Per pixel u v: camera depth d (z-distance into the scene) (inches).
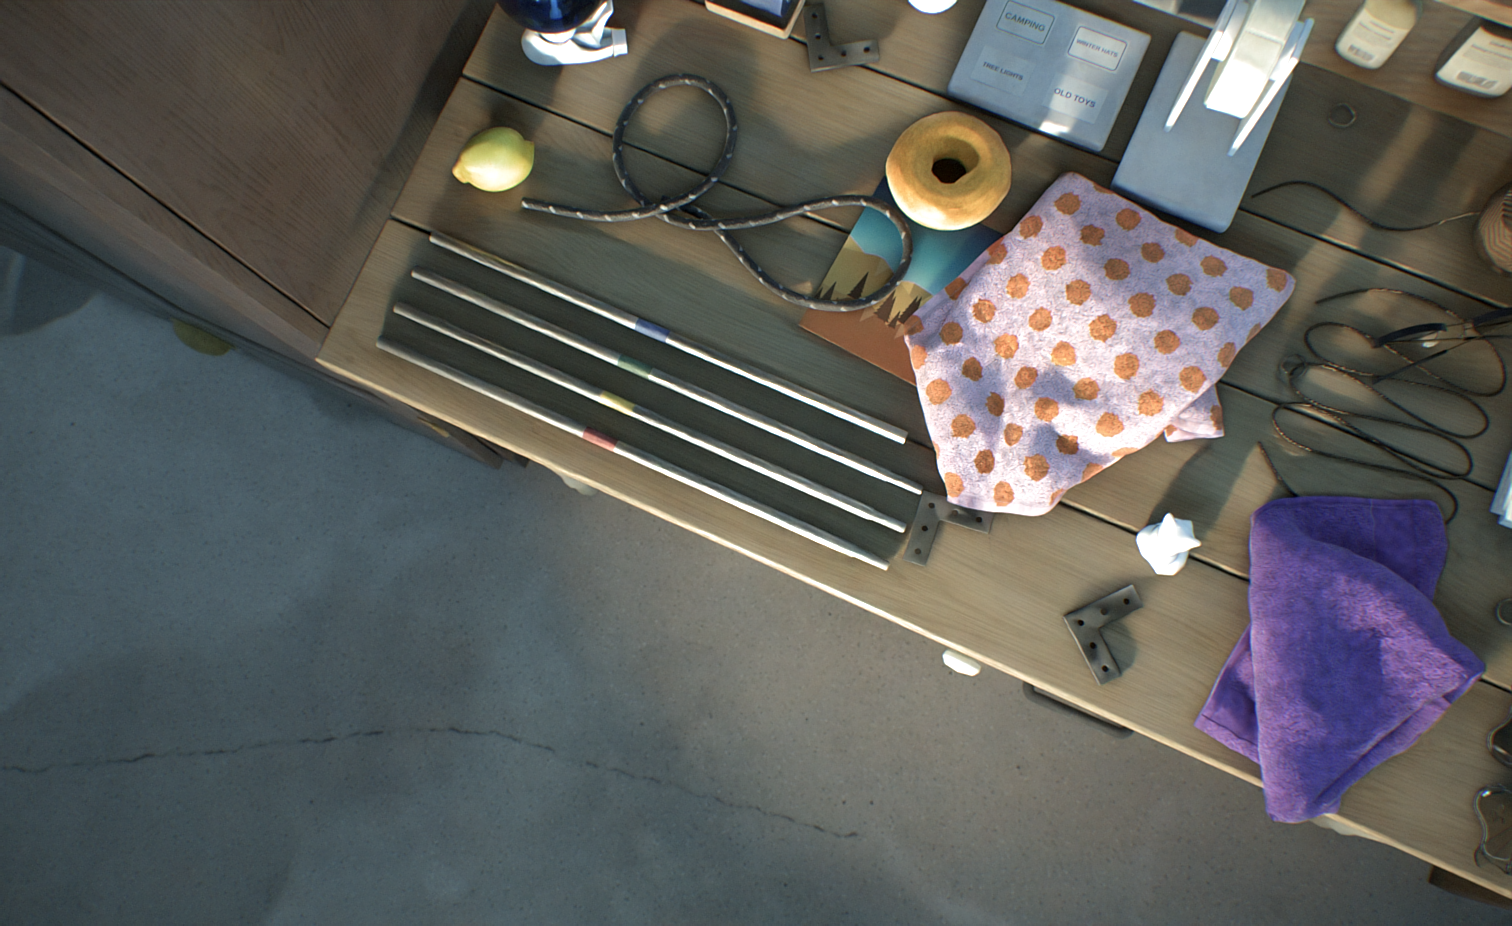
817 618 70.33
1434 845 37.16
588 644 71.10
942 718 68.86
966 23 42.82
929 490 40.15
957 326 39.85
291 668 72.21
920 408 40.64
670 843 68.84
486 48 44.07
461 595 72.17
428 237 43.02
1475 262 40.05
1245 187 40.27
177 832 71.08
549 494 72.80
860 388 40.92
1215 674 38.49
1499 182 40.44
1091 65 41.53
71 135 31.04
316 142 40.42
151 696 72.56
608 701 70.45
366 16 40.16
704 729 69.76
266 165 38.47
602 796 69.57
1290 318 40.21
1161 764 67.56
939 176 41.96
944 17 42.92
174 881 70.61
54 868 71.27
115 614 73.58
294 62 37.68
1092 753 67.93
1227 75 34.47
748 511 40.50
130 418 75.63
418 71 44.44
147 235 37.08
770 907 67.85
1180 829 66.92
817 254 41.83
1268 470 39.43
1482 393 39.33
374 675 71.76
